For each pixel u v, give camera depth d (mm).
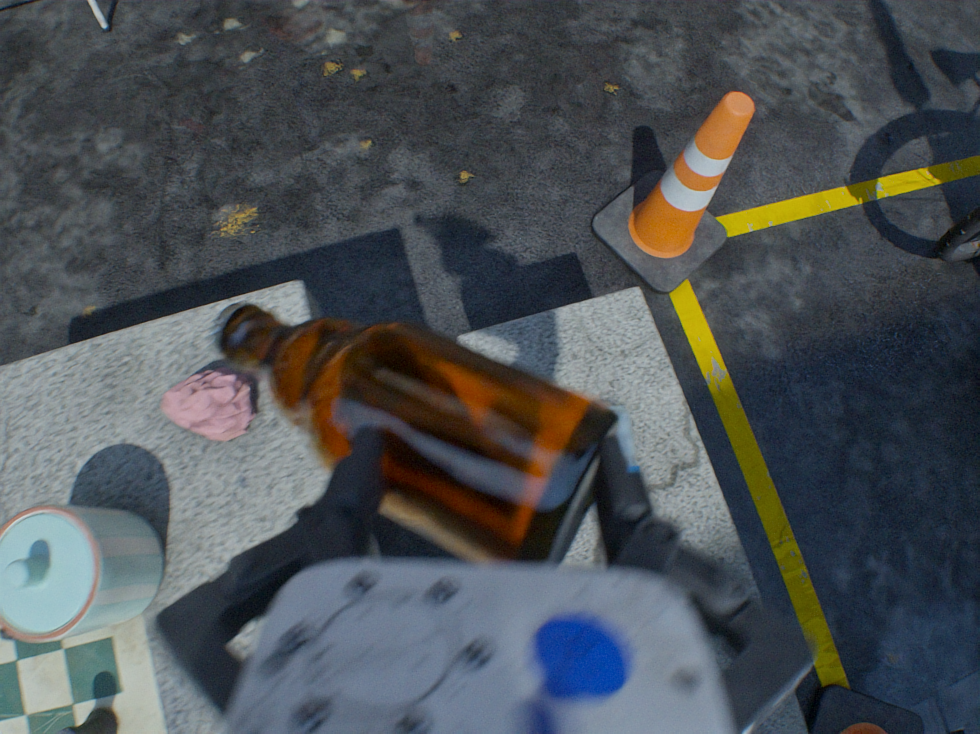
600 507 185
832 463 1224
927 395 1280
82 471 466
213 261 1307
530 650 108
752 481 1206
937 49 1621
